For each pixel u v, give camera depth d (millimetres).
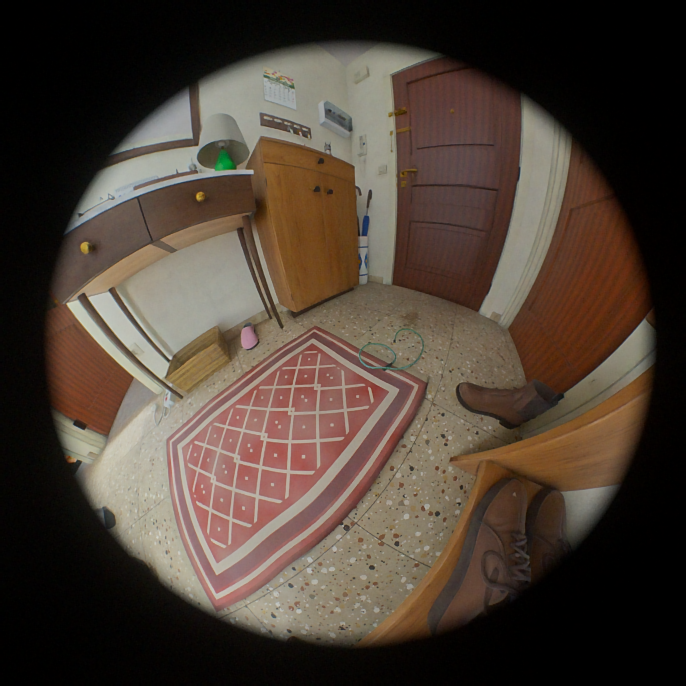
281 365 504
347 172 447
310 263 654
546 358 225
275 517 136
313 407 373
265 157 187
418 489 188
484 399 278
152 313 259
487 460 123
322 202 494
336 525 137
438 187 458
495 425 248
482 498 78
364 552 88
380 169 545
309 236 562
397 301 920
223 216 241
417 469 226
